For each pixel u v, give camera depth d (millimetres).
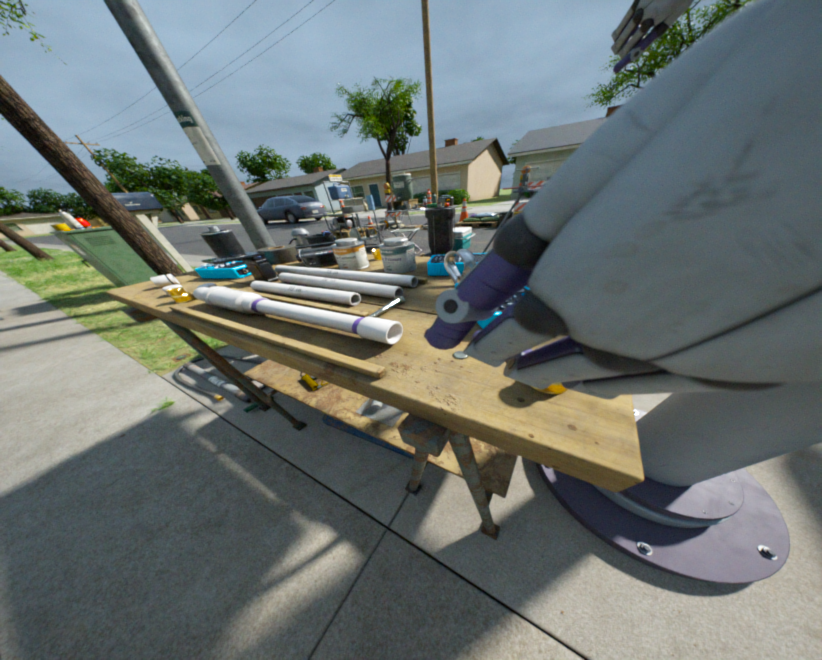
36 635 526
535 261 69
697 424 448
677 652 443
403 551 600
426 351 255
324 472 792
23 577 615
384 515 671
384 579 559
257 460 849
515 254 70
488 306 89
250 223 1936
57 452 948
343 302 375
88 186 1846
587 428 161
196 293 415
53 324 2203
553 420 169
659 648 448
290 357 269
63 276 3998
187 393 1200
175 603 552
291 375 891
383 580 557
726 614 476
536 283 59
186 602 552
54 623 539
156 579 591
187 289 543
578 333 57
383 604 524
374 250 645
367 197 3945
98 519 721
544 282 56
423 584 546
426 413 203
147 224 3039
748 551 523
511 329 73
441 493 708
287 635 497
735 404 388
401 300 365
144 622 530
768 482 666
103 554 644
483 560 574
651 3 398
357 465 803
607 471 140
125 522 708
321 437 911
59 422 1093
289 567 591
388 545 613
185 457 882
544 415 173
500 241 72
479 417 176
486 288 82
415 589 540
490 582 541
